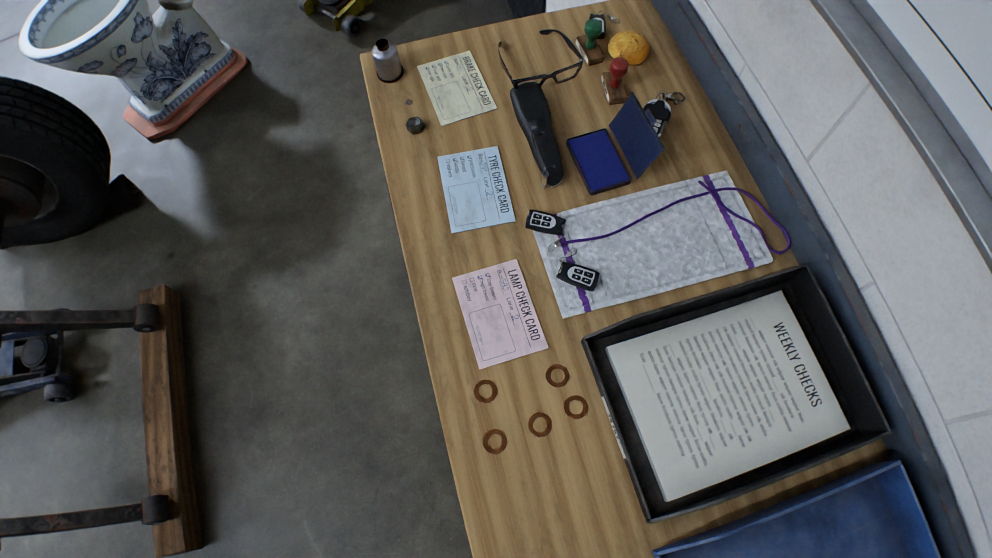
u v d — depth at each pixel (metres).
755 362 0.725
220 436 1.621
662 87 0.945
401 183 0.882
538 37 1.001
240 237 1.897
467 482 0.696
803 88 0.726
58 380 1.644
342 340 1.733
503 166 0.888
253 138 2.071
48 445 1.614
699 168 0.875
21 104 1.430
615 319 0.777
